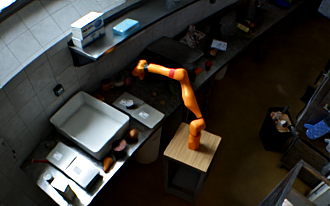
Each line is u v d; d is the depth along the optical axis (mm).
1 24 1074
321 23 5178
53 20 1332
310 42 4626
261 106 3656
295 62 4215
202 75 2365
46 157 1809
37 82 1516
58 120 1945
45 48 1372
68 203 1796
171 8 1810
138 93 2205
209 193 3081
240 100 3646
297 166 1454
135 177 3049
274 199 1785
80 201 1812
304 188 3258
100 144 1984
